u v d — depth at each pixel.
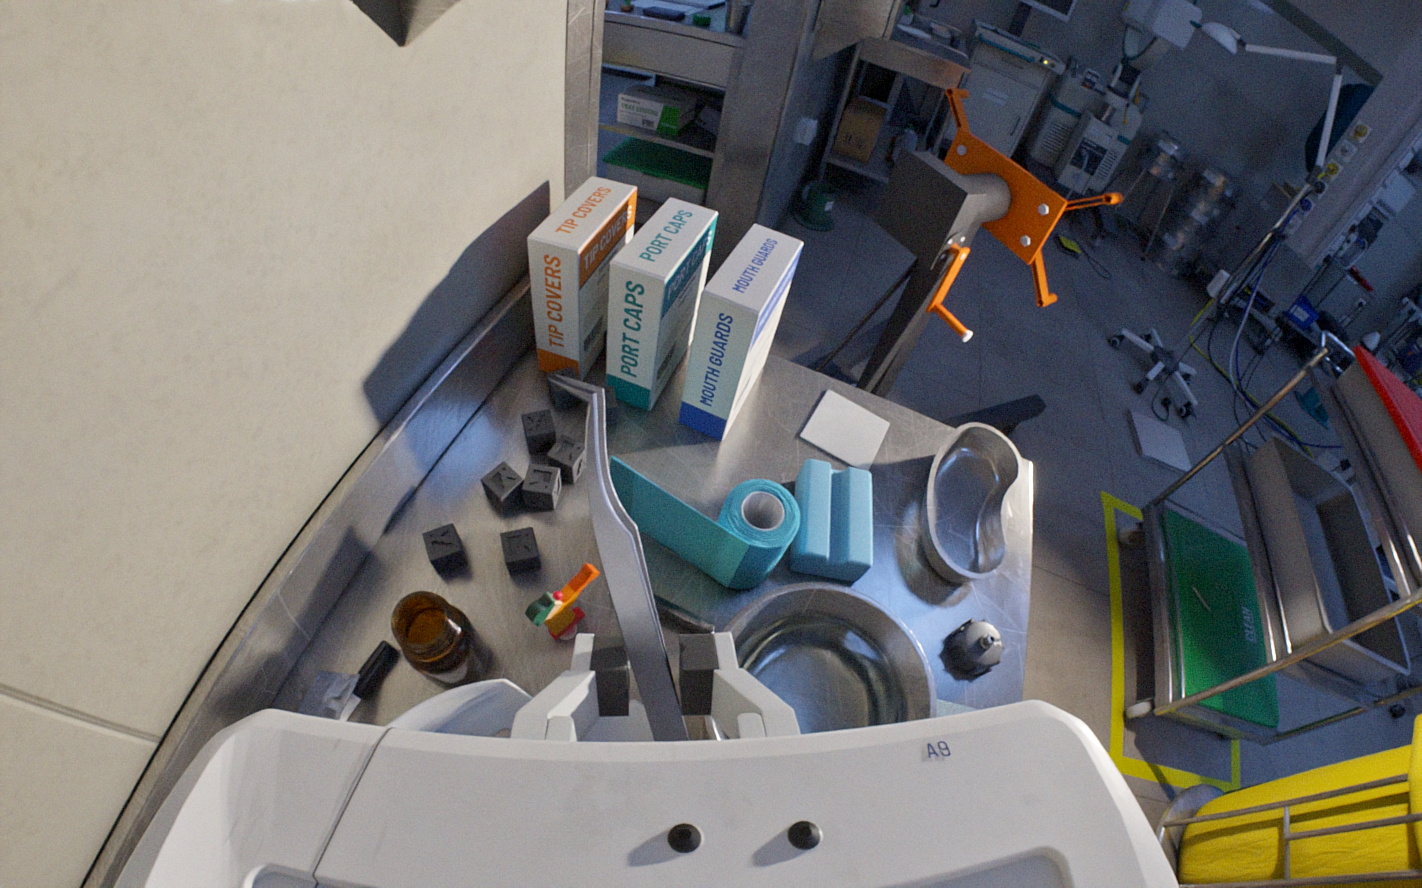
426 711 0.312
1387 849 0.396
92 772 0.171
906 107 3.243
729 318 0.396
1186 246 2.797
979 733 0.103
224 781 0.076
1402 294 2.291
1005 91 2.621
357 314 0.312
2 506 0.121
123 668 0.193
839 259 2.222
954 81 1.822
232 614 0.274
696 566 0.425
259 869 0.063
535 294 0.447
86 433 0.156
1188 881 0.762
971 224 1.032
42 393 0.131
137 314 0.167
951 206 0.882
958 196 0.861
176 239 0.173
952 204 0.879
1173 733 1.185
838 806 0.089
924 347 1.969
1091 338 2.254
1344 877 0.430
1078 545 1.540
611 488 0.138
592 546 0.426
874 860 0.078
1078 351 2.164
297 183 0.226
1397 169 1.214
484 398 0.490
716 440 0.503
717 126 1.696
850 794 0.092
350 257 0.286
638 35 1.392
